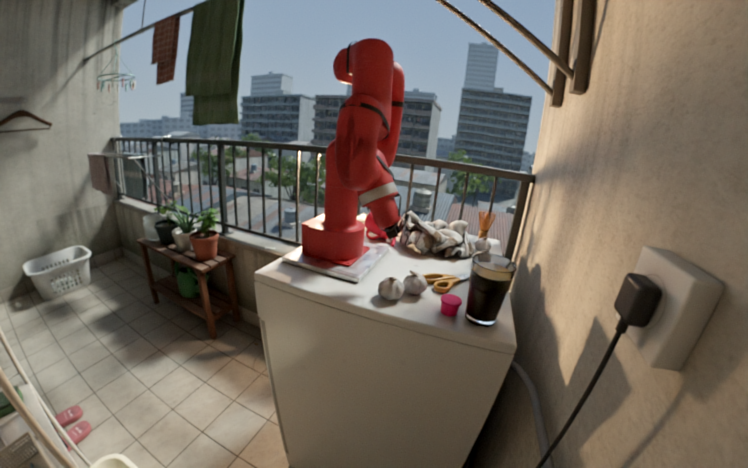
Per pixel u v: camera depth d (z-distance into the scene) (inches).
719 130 6.11
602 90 16.41
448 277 24.74
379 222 20.54
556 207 24.96
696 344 6.01
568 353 15.51
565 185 23.16
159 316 56.89
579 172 19.98
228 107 40.81
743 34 4.49
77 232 62.55
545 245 26.50
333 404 23.99
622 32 13.04
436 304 21.04
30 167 45.89
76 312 48.83
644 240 10.25
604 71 16.05
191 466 28.34
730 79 5.40
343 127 17.77
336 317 20.61
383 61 18.25
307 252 25.96
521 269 35.41
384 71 18.49
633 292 7.52
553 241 24.12
